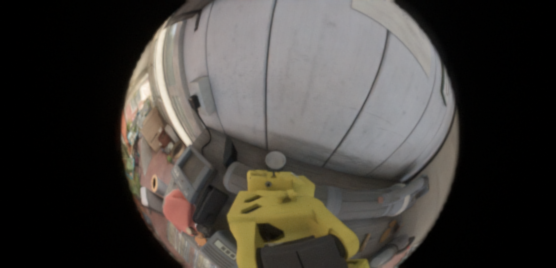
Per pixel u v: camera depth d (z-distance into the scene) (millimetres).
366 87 127
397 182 269
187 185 151
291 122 227
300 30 95
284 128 245
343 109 170
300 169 301
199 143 297
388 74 91
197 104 196
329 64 125
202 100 198
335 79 139
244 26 94
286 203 58
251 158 303
